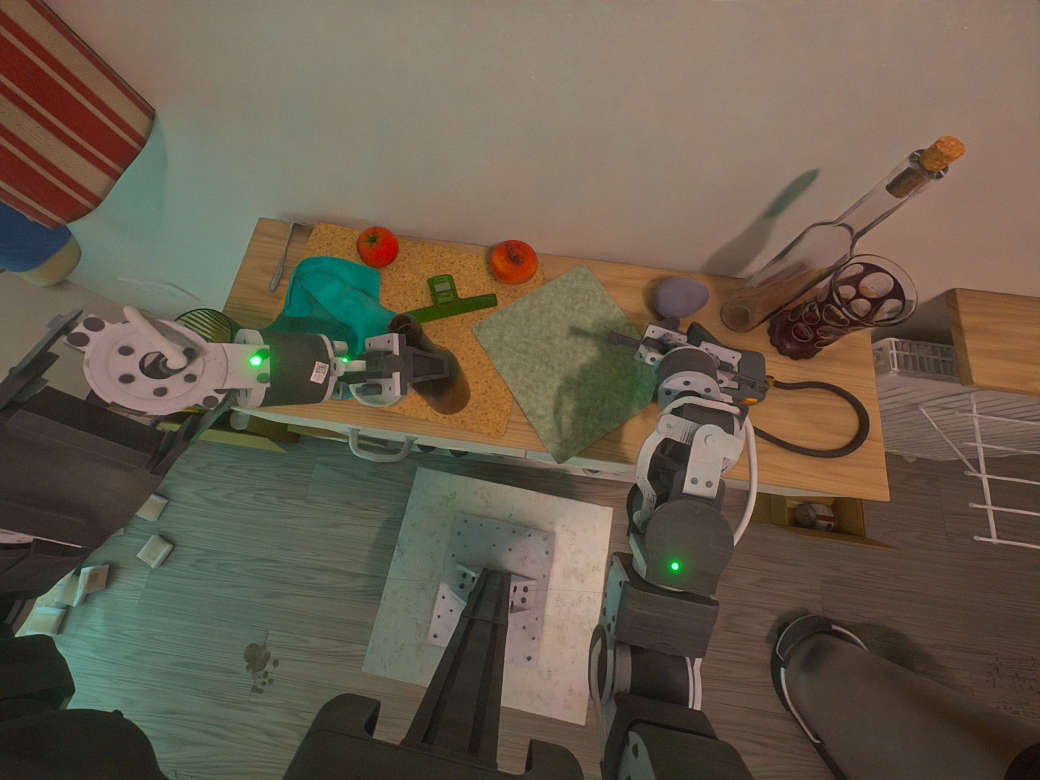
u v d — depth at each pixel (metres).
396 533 1.267
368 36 0.352
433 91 0.393
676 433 0.302
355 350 0.534
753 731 1.121
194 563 1.240
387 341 0.285
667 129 0.396
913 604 1.215
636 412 0.523
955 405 0.742
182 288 0.989
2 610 0.256
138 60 0.406
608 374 0.538
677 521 0.294
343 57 0.373
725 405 0.314
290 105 0.432
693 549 0.293
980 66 0.308
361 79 0.391
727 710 1.135
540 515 0.837
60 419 0.220
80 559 0.253
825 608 1.211
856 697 0.911
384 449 1.343
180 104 0.451
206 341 0.236
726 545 0.291
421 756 0.189
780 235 0.515
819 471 0.507
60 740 0.155
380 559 1.245
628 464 0.520
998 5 0.273
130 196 0.640
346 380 0.368
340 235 0.599
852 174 0.415
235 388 0.266
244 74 0.404
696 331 0.458
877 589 1.227
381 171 0.507
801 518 1.252
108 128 0.417
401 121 0.431
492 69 0.364
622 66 0.345
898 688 0.859
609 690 0.312
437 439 0.602
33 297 0.981
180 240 0.755
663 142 0.410
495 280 0.578
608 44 0.330
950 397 0.694
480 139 0.439
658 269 0.590
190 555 1.246
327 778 0.165
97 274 0.981
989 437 0.902
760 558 1.250
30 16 0.346
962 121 0.349
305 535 1.264
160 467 0.249
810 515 1.224
